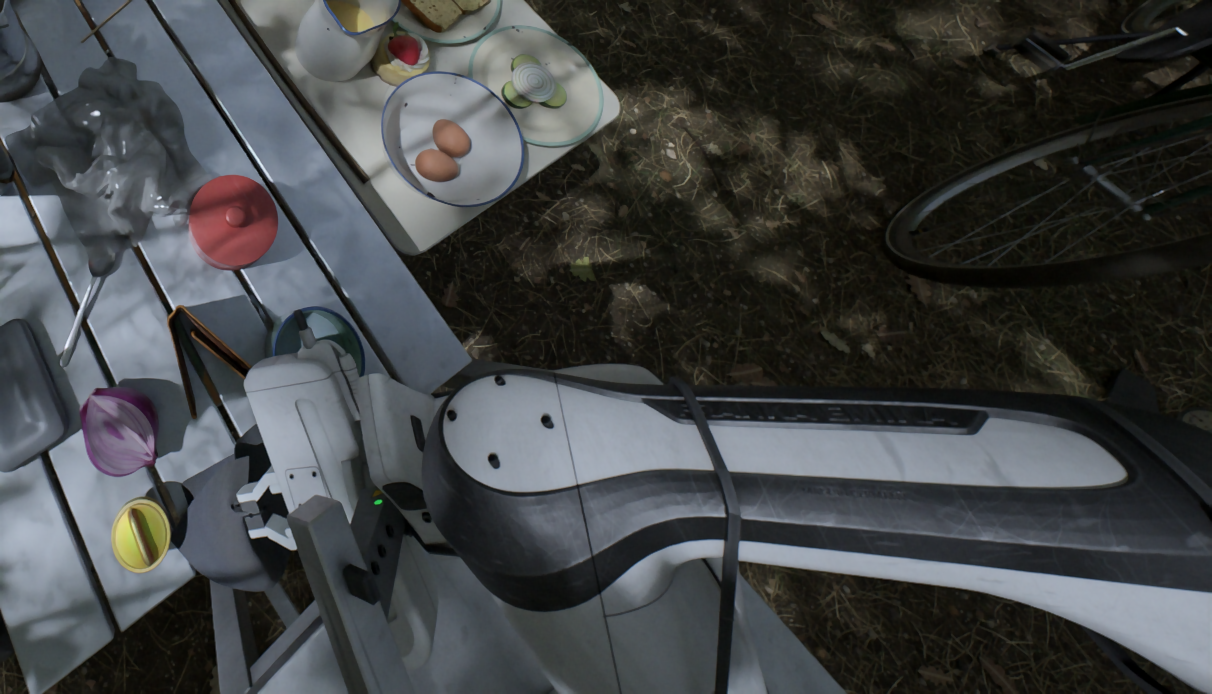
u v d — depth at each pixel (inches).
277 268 24.08
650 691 9.00
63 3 29.49
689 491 8.45
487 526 9.43
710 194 56.94
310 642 18.27
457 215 29.07
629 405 9.89
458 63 32.80
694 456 8.80
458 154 29.11
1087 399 7.58
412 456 13.63
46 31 28.76
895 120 60.46
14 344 21.81
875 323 52.05
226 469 19.64
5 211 24.90
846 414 8.46
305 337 17.41
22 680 40.86
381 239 24.66
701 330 51.56
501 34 32.85
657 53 63.71
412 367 22.57
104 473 19.30
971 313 52.54
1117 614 6.52
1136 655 42.49
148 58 28.21
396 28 31.15
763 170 57.97
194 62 28.17
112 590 19.50
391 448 13.47
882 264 54.29
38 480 20.79
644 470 8.92
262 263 24.15
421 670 18.03
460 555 9.92
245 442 20.99
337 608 11.26
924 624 43.06
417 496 13.46
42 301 23.37
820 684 18.05
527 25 33.96
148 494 20.66
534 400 10.41
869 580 44.14
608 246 54.55
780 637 18.52
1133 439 7.03
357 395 16.43
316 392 16.54
